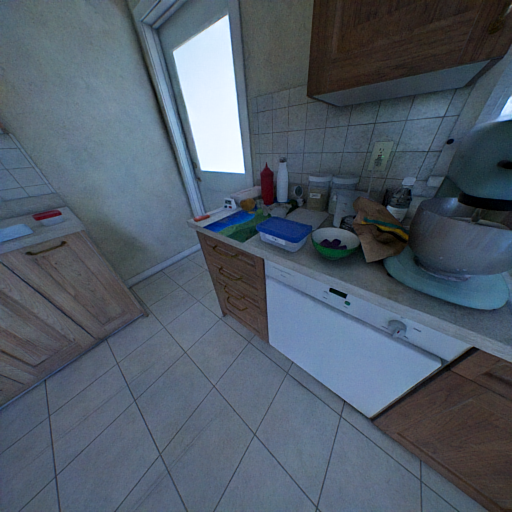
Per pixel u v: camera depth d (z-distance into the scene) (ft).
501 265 1.007
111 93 4.107
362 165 2.597
